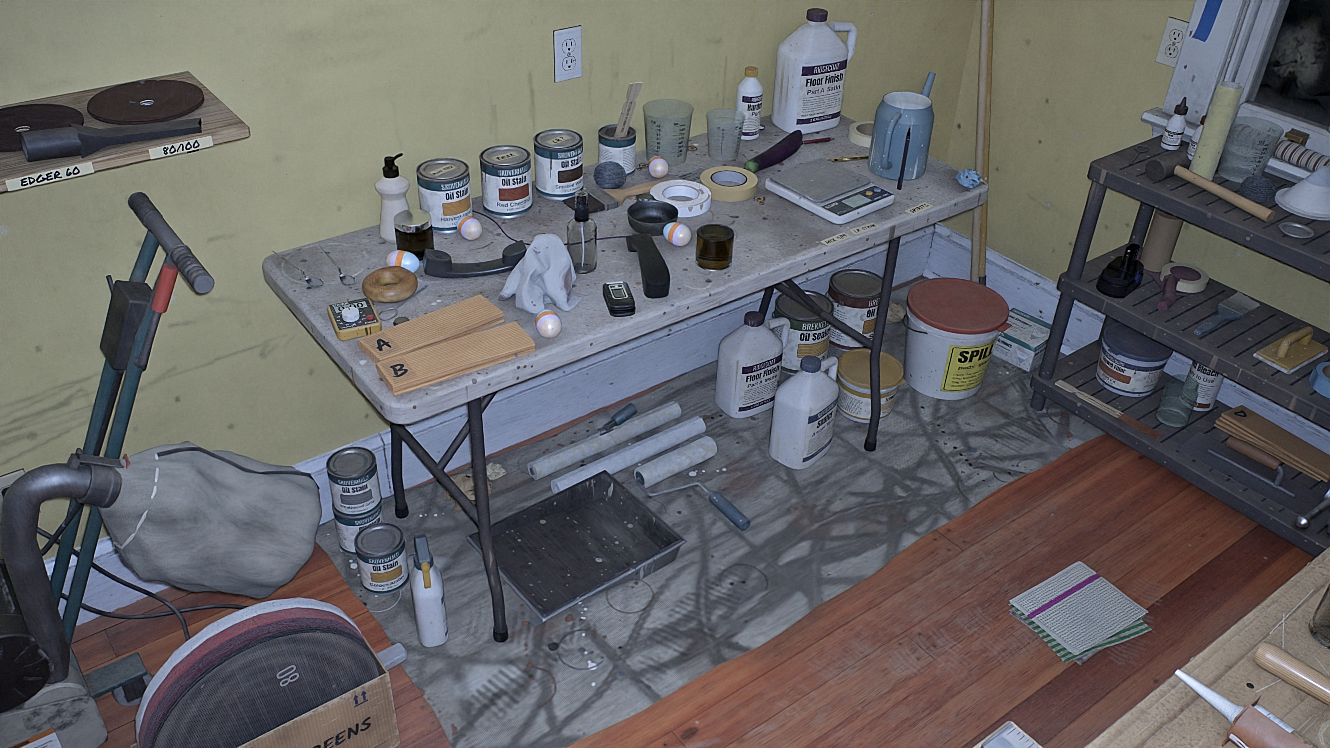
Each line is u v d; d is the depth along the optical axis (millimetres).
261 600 2439
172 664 1825
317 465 2552
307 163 2198
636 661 2329
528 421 2897
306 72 2108
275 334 2341
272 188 2179
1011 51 3178
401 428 2449
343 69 2149
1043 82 3126
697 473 2828
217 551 1832
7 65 1800
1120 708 2268
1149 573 2588
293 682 1915
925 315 3005
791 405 2751
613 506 2708
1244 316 2716
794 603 2476
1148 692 2304
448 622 2401
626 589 2495
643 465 2770
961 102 3380
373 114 2233
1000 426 3025
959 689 2296
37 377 2077
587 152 2613
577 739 2165
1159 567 2605
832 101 2752
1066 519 2732
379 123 2251
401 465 2570
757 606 2462
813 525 2679
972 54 3290
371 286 2053
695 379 3167
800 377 2758
